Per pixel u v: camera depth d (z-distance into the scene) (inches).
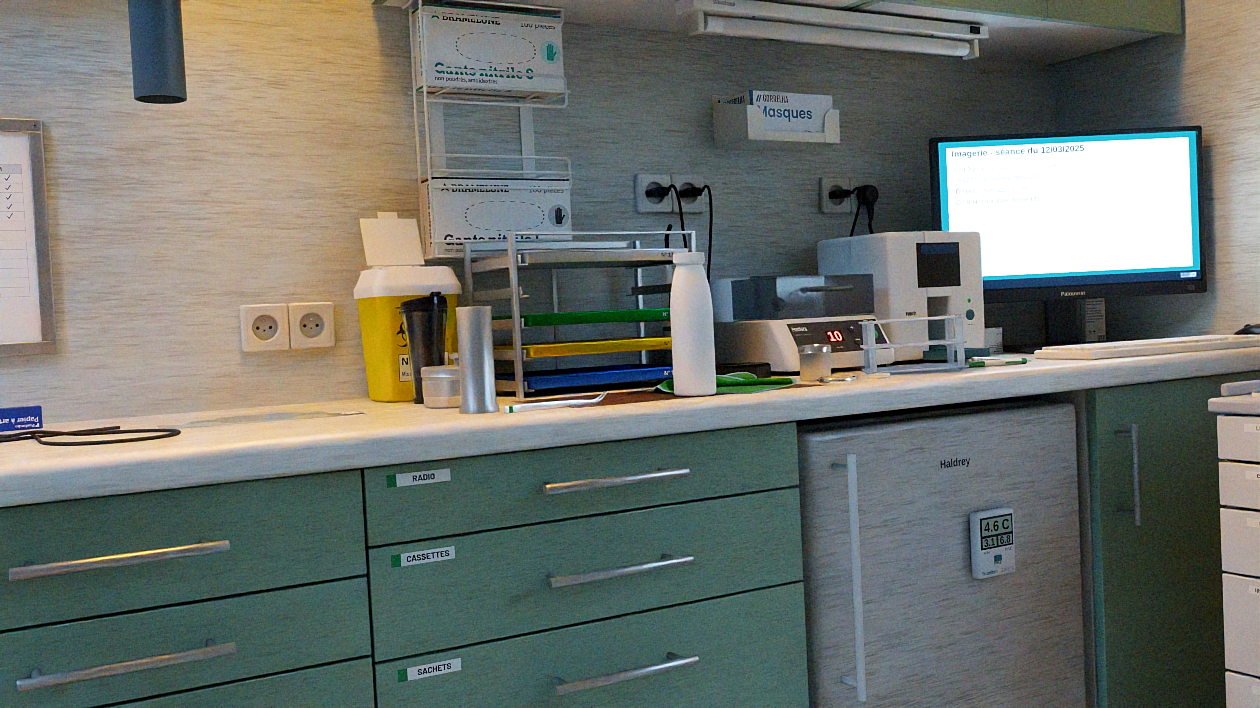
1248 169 88.71
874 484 65.46
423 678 51.87
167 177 67.14
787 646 61.87
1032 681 71.85
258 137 69.65
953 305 83.30
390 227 71.37
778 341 74.73
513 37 74.67
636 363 82.63
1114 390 74.70
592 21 79.93
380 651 50.90
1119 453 74.97
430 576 52.01
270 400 70.08
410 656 51.92
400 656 51.35
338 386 72.11
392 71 73.71
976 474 69.39
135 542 45.96
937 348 82.67
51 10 64.14
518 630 54.15
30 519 44.14
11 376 63.27
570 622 55.48
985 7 81.41
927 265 81.94
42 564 43.05
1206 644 79.52
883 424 66.27
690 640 58.84
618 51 81.78
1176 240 90.36
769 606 61.27
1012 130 101.13
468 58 73.15
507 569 53.86
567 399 62.45
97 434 54.23
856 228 92.54
